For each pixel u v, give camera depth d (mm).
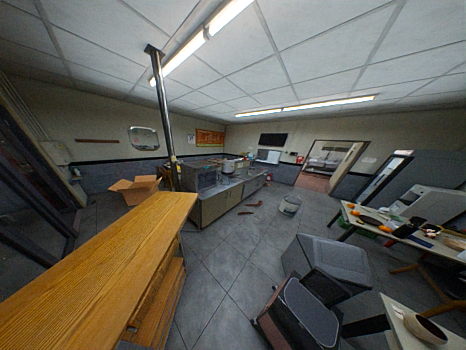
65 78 1442
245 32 706
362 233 1712
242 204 2382
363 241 1602
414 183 1730
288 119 3029
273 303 644
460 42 690
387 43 726
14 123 1264
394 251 1471
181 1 566
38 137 1520
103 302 398
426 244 938
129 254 564
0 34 826
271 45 786
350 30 659
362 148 2434
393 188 1880
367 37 694
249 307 896
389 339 499
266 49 825
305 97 1600
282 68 1017
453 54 778
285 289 694
